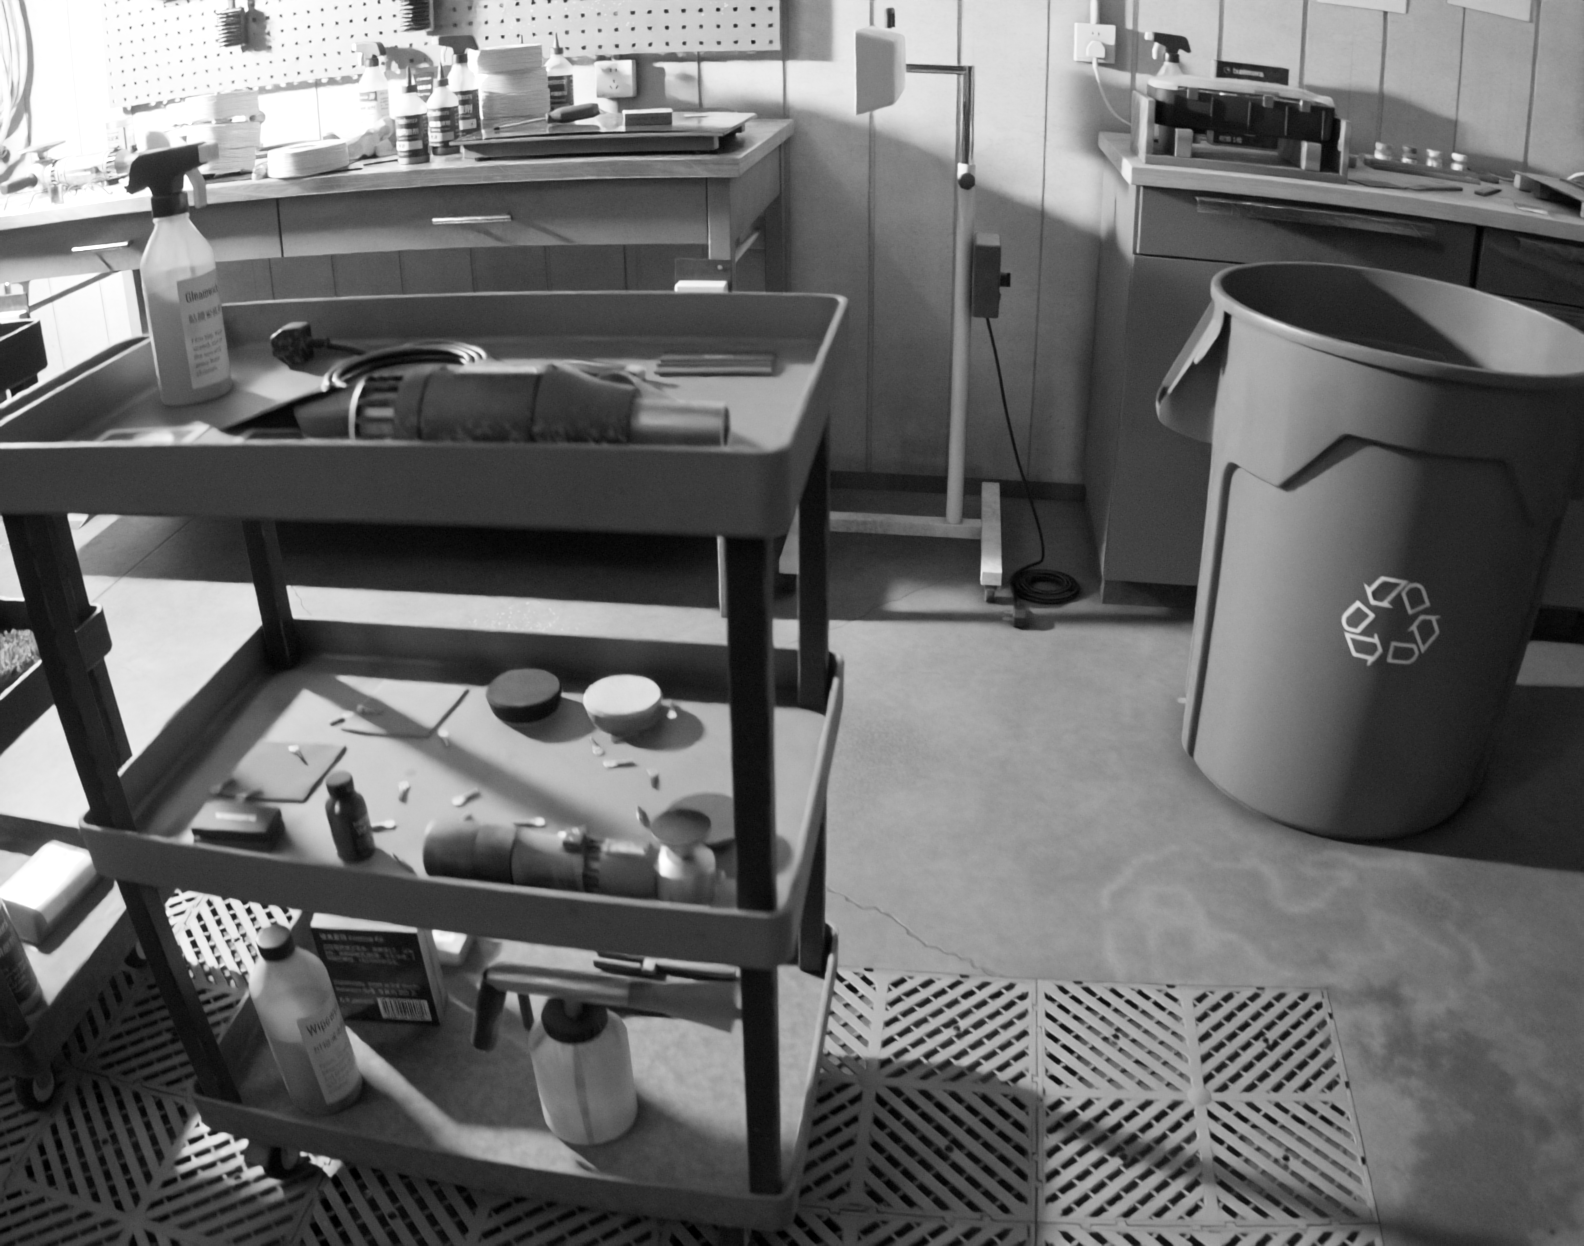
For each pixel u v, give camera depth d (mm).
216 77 2733
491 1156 1229
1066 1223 1272
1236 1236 1238
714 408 828
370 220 2219
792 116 2683
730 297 1148
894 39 2142
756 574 834
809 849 1063
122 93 2774
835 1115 1427
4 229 2286
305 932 1504
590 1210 1300
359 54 2630
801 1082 1328
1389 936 1648
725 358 1103
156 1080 1430
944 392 2948
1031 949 1672
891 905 1762
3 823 1661
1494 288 2056
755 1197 1135
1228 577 1844
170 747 1199
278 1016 1186
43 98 2844
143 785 1151
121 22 2679
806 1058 1359
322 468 823
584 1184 1164
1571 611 2390
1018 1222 1276
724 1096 1310
